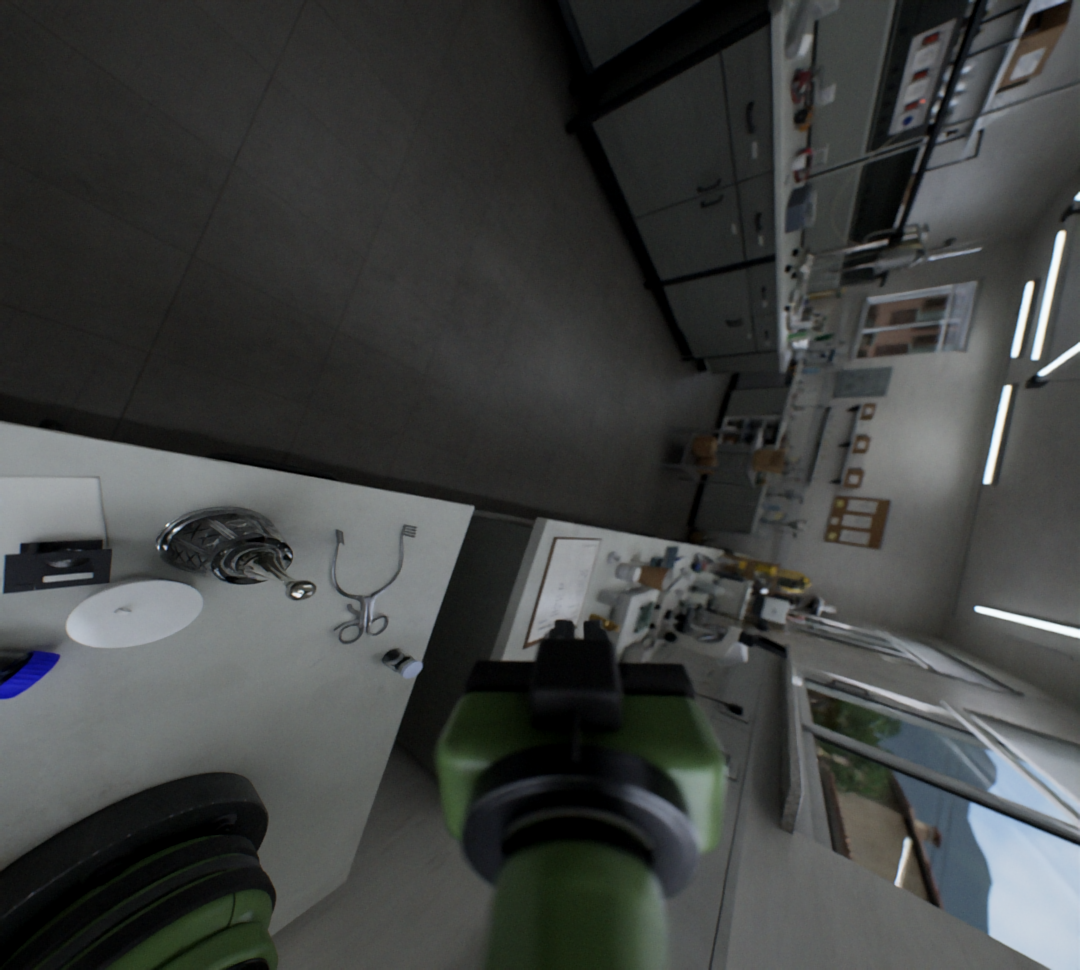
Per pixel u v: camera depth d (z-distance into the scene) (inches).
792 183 77.17
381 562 17.22
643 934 2.97
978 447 173.44
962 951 22.60
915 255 85.16
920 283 202.04
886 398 197.43
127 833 10.55
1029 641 108.69
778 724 49.21
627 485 126.90
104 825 10.72
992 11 115.15
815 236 103.21
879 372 201.35
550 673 4.94
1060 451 116.97
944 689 81.83
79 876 9.85
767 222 78.40
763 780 36.24
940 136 78.62
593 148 71.66
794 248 98.15
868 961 21.00
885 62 65.88
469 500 67.48
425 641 20.54
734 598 94.69
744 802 30.58
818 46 65.47
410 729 30.29
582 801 3.80
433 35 45.55
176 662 11.91
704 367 162.95
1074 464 109.33
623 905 3.07
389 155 44.42
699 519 207.02
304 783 16.44
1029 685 102.09
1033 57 115.97
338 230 41.80
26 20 24.71
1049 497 116.46
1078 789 43.55
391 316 48.74
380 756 19.68
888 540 182.58
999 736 56.16
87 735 10.63
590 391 93.80
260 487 12.74
